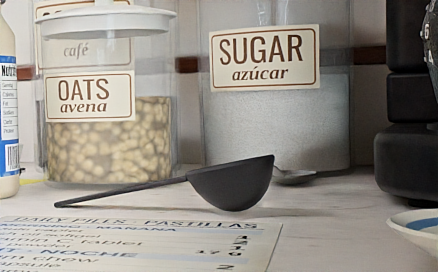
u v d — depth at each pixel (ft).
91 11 1.862
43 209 1.596
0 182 1.758
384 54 2.348
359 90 2.386
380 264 1.030
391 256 1.079
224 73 2.122
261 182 1.414
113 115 1.863
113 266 1.015
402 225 0.981
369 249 1.127
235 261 1.034
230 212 1.496
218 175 1.407
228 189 1.411
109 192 1.556
